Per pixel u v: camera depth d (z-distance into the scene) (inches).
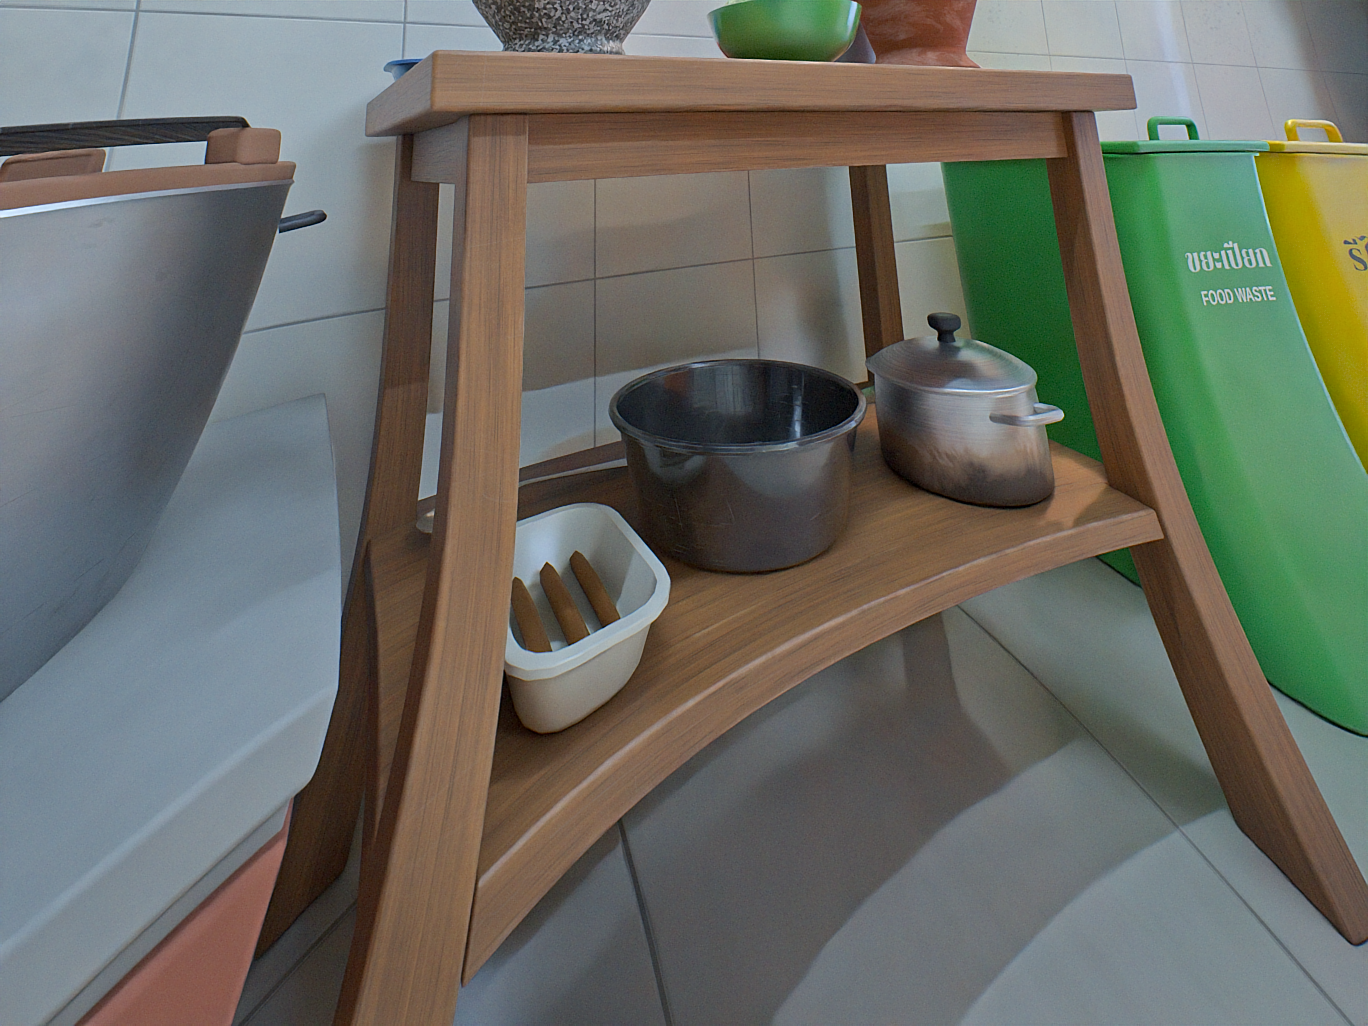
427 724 17.18
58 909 14.34
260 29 32.57
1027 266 40.71
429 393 32.99
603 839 26.32
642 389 30.57
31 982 14.28
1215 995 25.73
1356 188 43.90
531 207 36.67
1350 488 37.41
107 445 18.29
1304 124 45.31
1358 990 27.11
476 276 18.89
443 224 34.56
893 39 32.73
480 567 17.85
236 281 20.51
